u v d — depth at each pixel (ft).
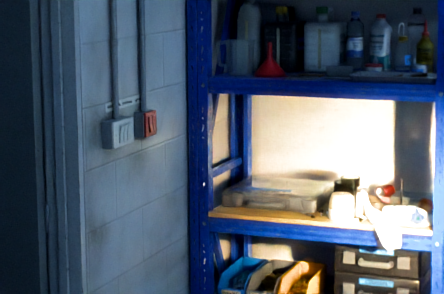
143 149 12.211
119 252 11.768
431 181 14.065
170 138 12.914
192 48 13.327
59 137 10.779
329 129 14.477
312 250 14.843
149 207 12.448
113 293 11.682
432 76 12.606
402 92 12.264
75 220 10.908
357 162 14.402
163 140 12.723
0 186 11.059
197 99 13.243
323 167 14.593
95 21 10.964
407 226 12.549
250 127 14.739
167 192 12.914
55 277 11.107
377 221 12.796
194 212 13.497
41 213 10.951
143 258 12.366
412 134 14.061
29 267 11.046
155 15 12.326
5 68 10.799
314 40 13.459
